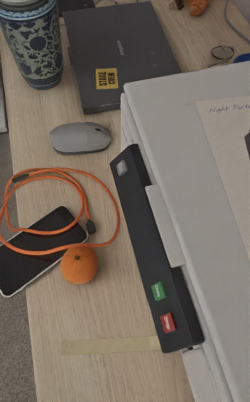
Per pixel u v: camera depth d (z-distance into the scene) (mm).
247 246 337
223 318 303
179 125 416
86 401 421
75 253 466
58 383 431
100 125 610
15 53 607
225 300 311
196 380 383
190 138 406
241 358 287
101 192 572
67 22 766
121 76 678
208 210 358
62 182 582
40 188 576
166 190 370
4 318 1166
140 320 469
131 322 468
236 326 300
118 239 529
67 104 673
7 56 745
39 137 631
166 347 332
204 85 451
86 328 464
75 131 588
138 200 395
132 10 788
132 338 457
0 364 1095
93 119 654
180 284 336
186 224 349
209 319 304
